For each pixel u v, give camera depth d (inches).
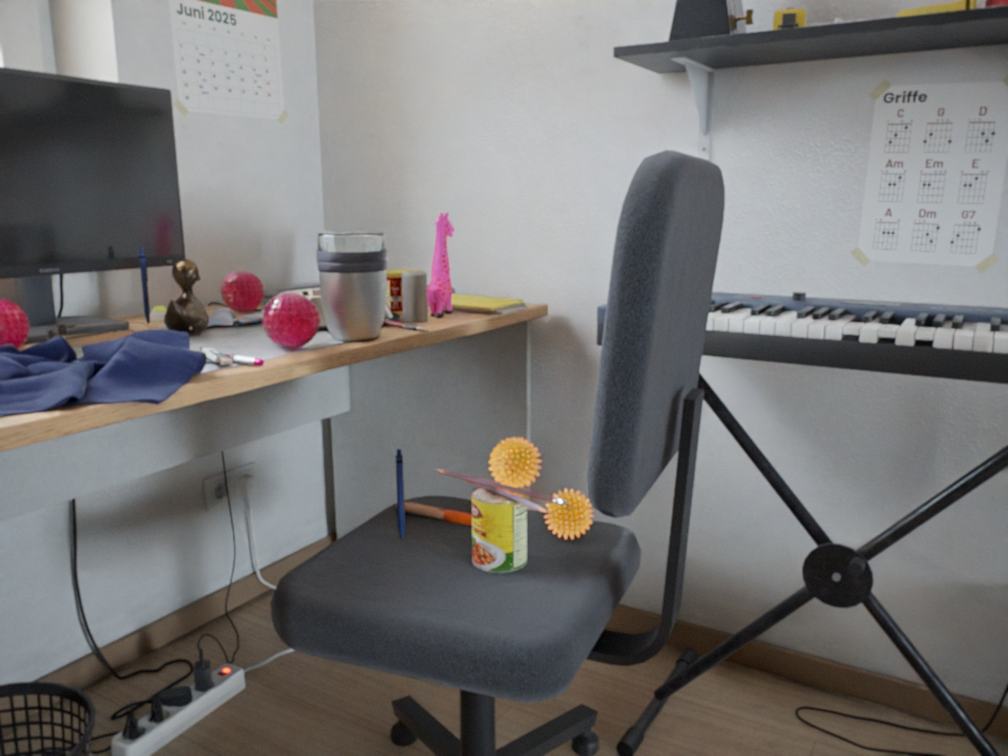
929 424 57.45
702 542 68.00
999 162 52.46
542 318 71.93
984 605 57.77
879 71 55.03
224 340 51.51
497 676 36.23
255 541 79.62
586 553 45.42
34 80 51.19
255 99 73.83
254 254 75.69
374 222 79.62
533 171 69.74
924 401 57.34
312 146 80.51
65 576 63.07
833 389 60.35
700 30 53.43
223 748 57.48
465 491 76.79
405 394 78.38
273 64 75.18
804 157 58.45
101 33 62.45
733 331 49.23
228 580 77.20
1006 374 42.19
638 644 42.35
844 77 56.19
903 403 58.06
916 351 44.16
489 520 42.58
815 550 52.59
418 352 76.62
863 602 53.08
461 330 58.69
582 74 65.88
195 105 68.51
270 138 75.85
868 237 57.22
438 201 75.31
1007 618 57.16
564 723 54.57
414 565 43.97
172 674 66.53
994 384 54.93
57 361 40.96
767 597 65.96
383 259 50.59
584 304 69.57
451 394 75.53
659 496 69.26
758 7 58.19
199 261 70.56
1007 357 42.02
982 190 53.22
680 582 41.15
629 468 33.14
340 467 84.70
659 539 70.00
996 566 56.91
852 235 57.76
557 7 65.93
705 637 68.77
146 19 63.91
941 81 53.31
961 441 56.60
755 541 65.61
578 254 69.00
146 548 69.06
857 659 63.12
